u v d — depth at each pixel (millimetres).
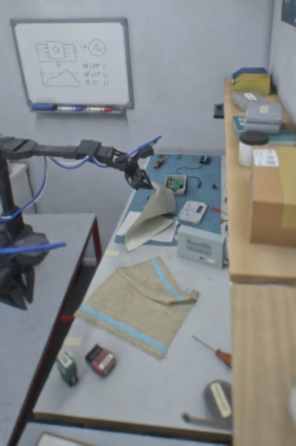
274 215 520
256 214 526
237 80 1439
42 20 1629
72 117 1837
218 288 980
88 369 773
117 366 778
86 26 1622
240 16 1541
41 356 866
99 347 797
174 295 940
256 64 1619
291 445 302
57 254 1207
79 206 2075
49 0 1603
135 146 1867
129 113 1792
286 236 531
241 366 367
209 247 1038
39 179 2026
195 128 1786
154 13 1576
